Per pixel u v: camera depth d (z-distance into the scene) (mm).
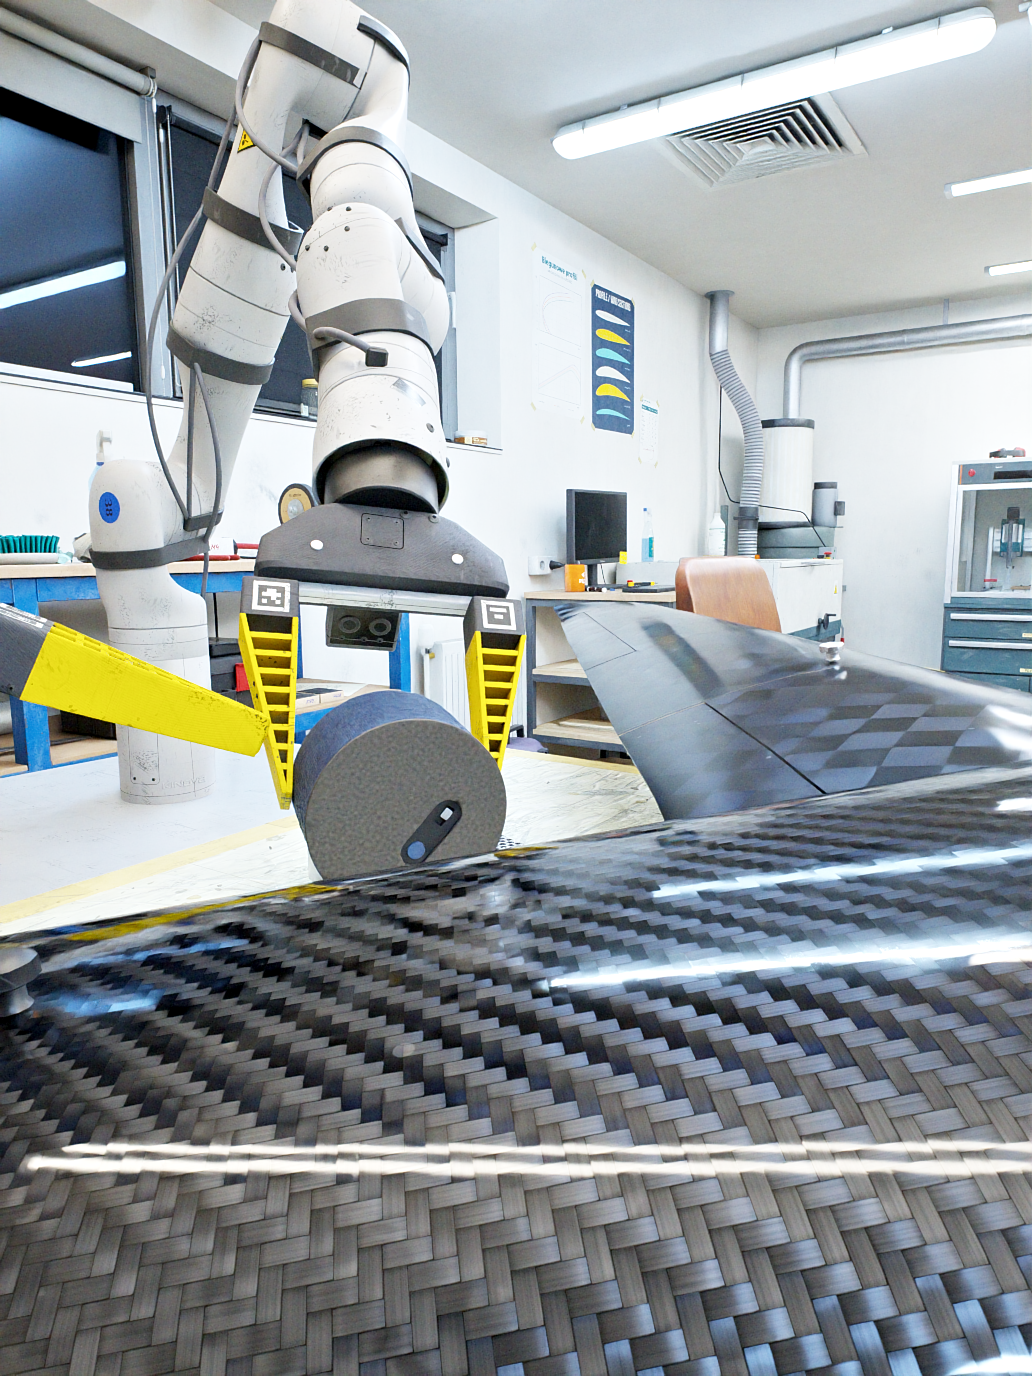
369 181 608
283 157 734
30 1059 107
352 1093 94
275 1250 79
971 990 97
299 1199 83
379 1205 82
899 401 5282
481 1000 106
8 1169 90
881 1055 90
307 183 671
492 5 2265
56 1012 118
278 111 734
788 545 5156
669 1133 85
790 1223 77
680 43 2443
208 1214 83
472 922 127
